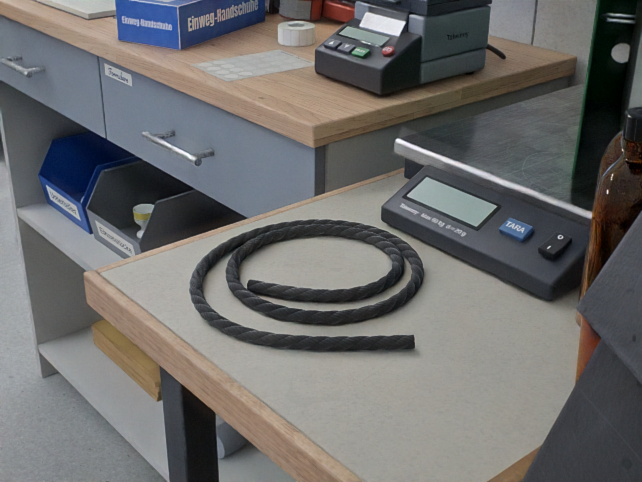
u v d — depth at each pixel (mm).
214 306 773
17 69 1560
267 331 738
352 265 846
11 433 1973
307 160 1046
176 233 1700
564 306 781
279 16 1507
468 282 818
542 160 937
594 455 87
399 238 875
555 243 797
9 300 2498
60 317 2136
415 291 788
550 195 853
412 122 1120
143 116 1332
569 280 786
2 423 2004
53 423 2007
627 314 83
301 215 946
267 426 633
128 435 1822
